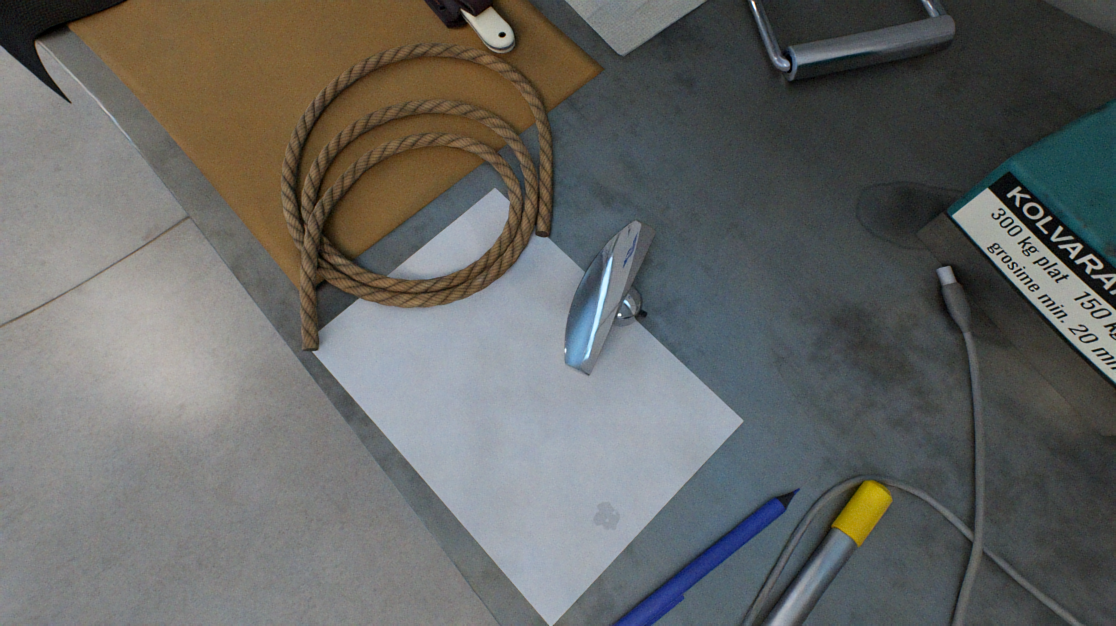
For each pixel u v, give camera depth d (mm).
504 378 394
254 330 1296
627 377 394
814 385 392
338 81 459
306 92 468
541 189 430
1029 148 335
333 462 1206
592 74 472
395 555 1149
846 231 427
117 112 464
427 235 429
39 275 1341
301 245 416
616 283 389
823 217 430
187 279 1335
